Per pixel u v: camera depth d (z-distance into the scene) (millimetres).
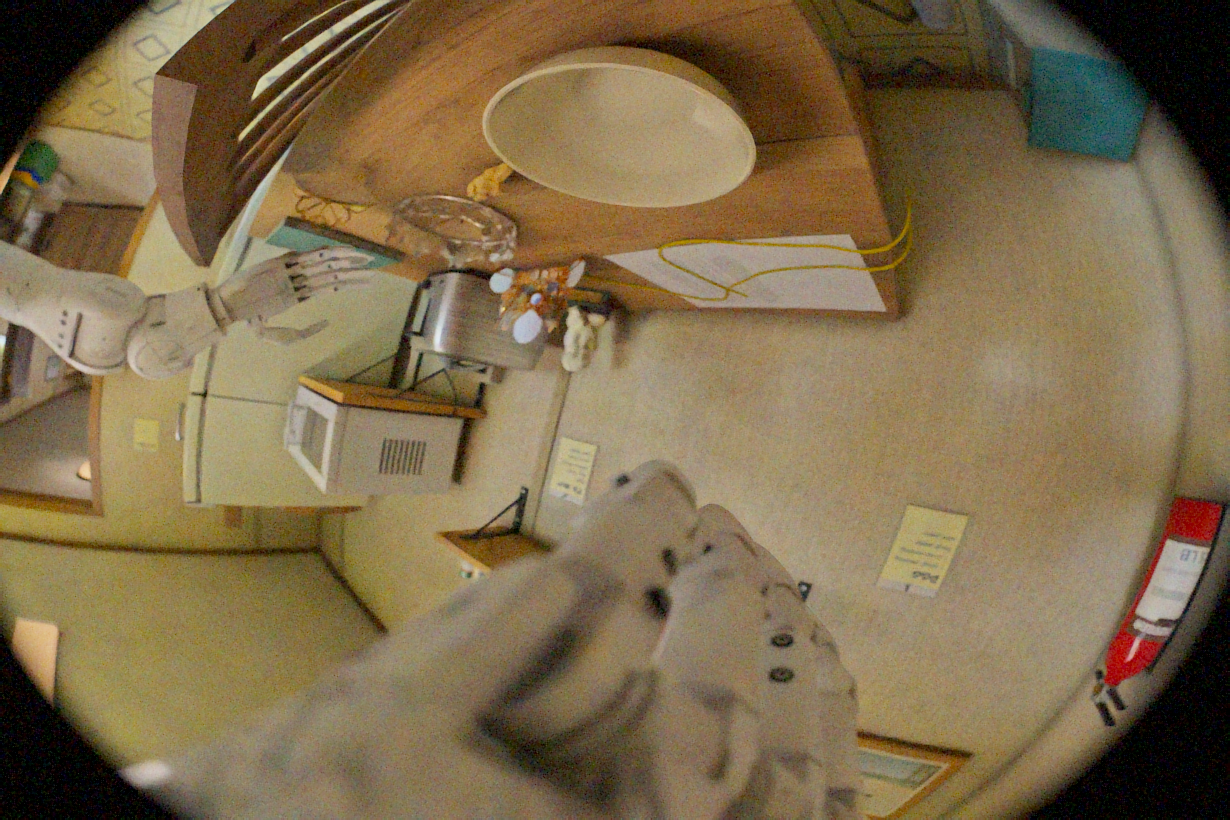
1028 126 330
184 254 1215
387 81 198
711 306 729
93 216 1332
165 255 1141
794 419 656
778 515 643
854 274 433
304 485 1228
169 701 491
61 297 161
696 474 747
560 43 163
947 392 509
